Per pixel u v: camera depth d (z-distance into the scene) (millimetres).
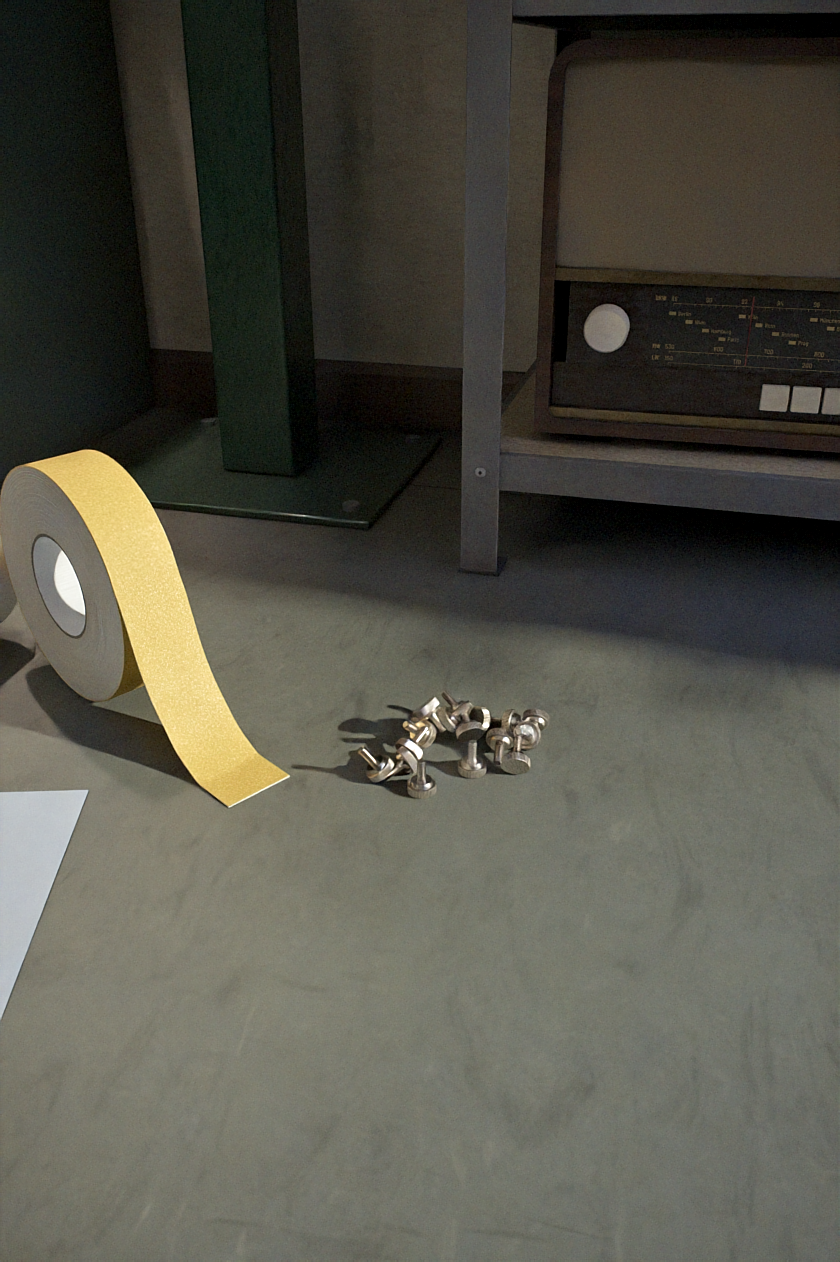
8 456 1231
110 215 1372
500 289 911
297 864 661
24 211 1206
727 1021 552
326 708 821
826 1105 507
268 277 1147
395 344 1423
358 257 1385
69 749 773
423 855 669
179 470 1272
